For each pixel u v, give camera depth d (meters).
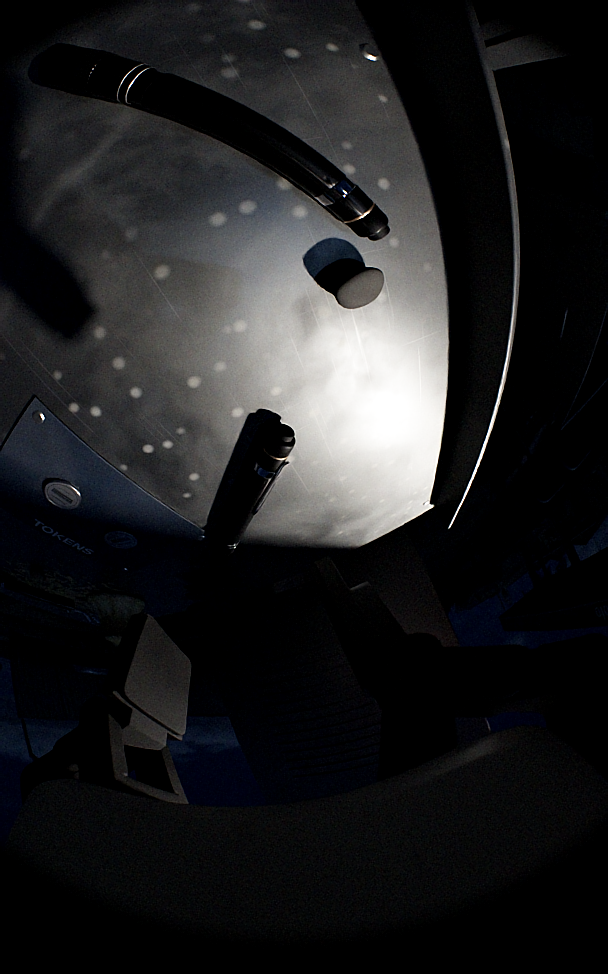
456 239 0.077
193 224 0.058
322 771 0.238
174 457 0.132
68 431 0.095
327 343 0.110
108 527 0.153
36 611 2.277
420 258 0.085
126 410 0.103
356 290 0.081
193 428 0.123
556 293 0.418
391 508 0.263
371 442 0.171
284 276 0.083
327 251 0.078
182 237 0.061
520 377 0.853
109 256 0.055
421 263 0.087
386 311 0.104
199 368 0.102
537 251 0.382
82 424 0.098
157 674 0.058
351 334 0.110
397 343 0.119
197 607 0.280
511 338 0.086
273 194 0.057
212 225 0.061
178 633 4.302
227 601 0.289
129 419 0.106
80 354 0.076
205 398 0.113
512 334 0.084
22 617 2.485
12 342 0.055
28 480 0.101
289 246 0.074
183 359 0.096
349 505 0.227
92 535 0.154
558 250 0.295
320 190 0.050
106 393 0.093
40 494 0.111
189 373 0.102
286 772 0.250
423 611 0.377
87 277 0.056
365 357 0.121
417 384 0.144
